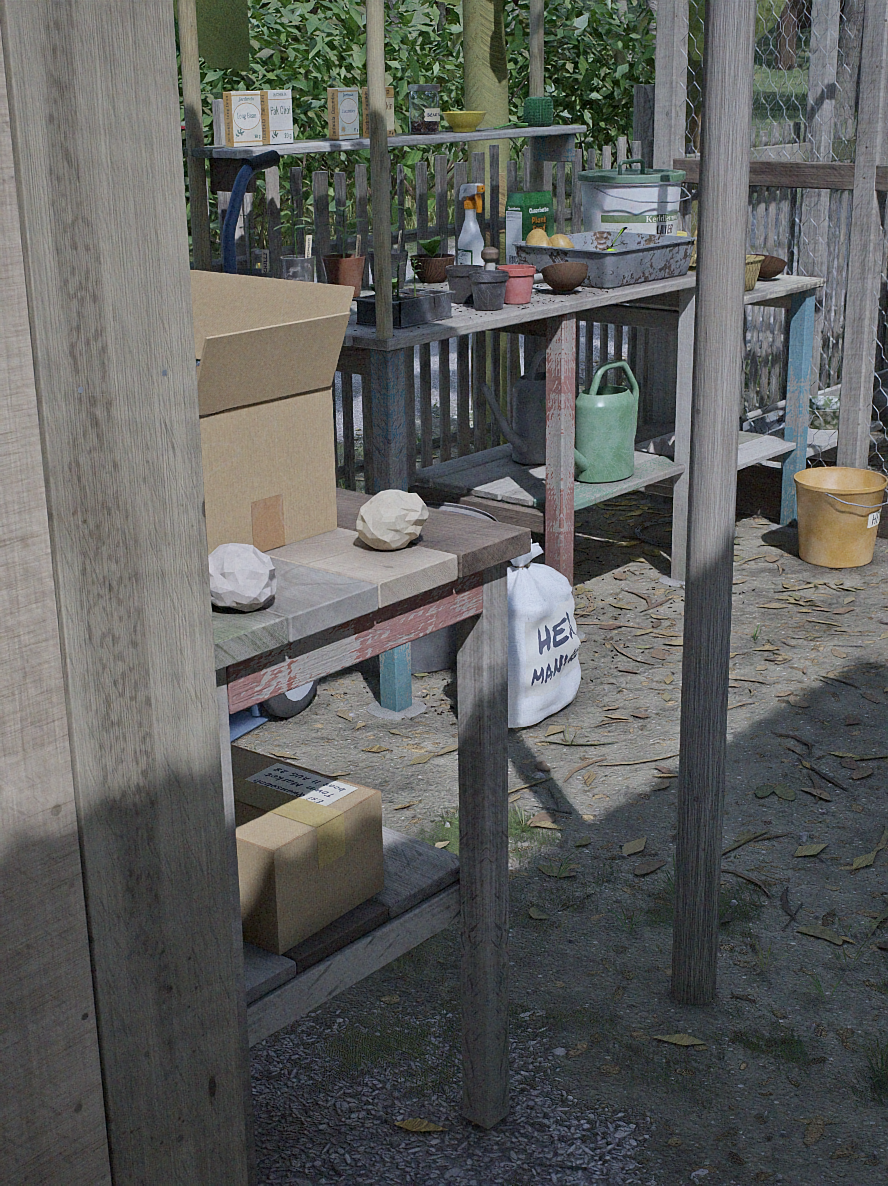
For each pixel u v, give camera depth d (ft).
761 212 18.780
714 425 7.245
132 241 4.415
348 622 5.854
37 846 4.573
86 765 4.649
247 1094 5.931
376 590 5.836
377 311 10.892
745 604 14.073
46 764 4.540
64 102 4.165
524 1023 8.030
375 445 11.292
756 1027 7.966
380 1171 6.979
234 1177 5.497
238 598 5.471
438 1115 7.342
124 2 4.246
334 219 47.596
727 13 6.704
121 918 4.868
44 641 4.452
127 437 4.532
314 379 6.218
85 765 4.646
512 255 14.504
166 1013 5.093
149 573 4.690
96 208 4.304
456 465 14.436
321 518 6.444
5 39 4.018
